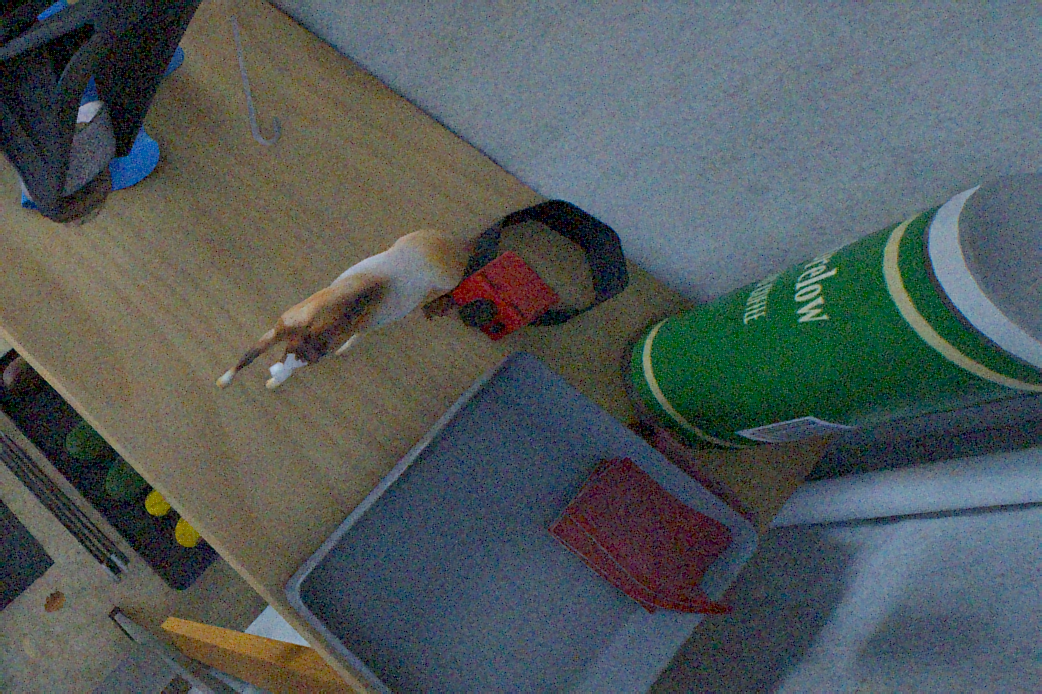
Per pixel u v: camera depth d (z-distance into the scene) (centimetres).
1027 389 28.2
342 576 39.4
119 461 119.4
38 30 16.2
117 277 46.5
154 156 47.5
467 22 45.0
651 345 41.6
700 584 36.5
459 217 47.3
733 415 37.6
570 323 44.5
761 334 35.0
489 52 45.2
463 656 37.8
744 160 38.7
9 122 22.9
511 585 38.8
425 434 41.3
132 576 118.0
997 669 28.8
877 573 36.4
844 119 34.4
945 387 29.7
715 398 37.8
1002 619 30.2
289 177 48.7
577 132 44.4
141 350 44.7
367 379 43.6
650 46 38.4
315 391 43.5
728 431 38.6
